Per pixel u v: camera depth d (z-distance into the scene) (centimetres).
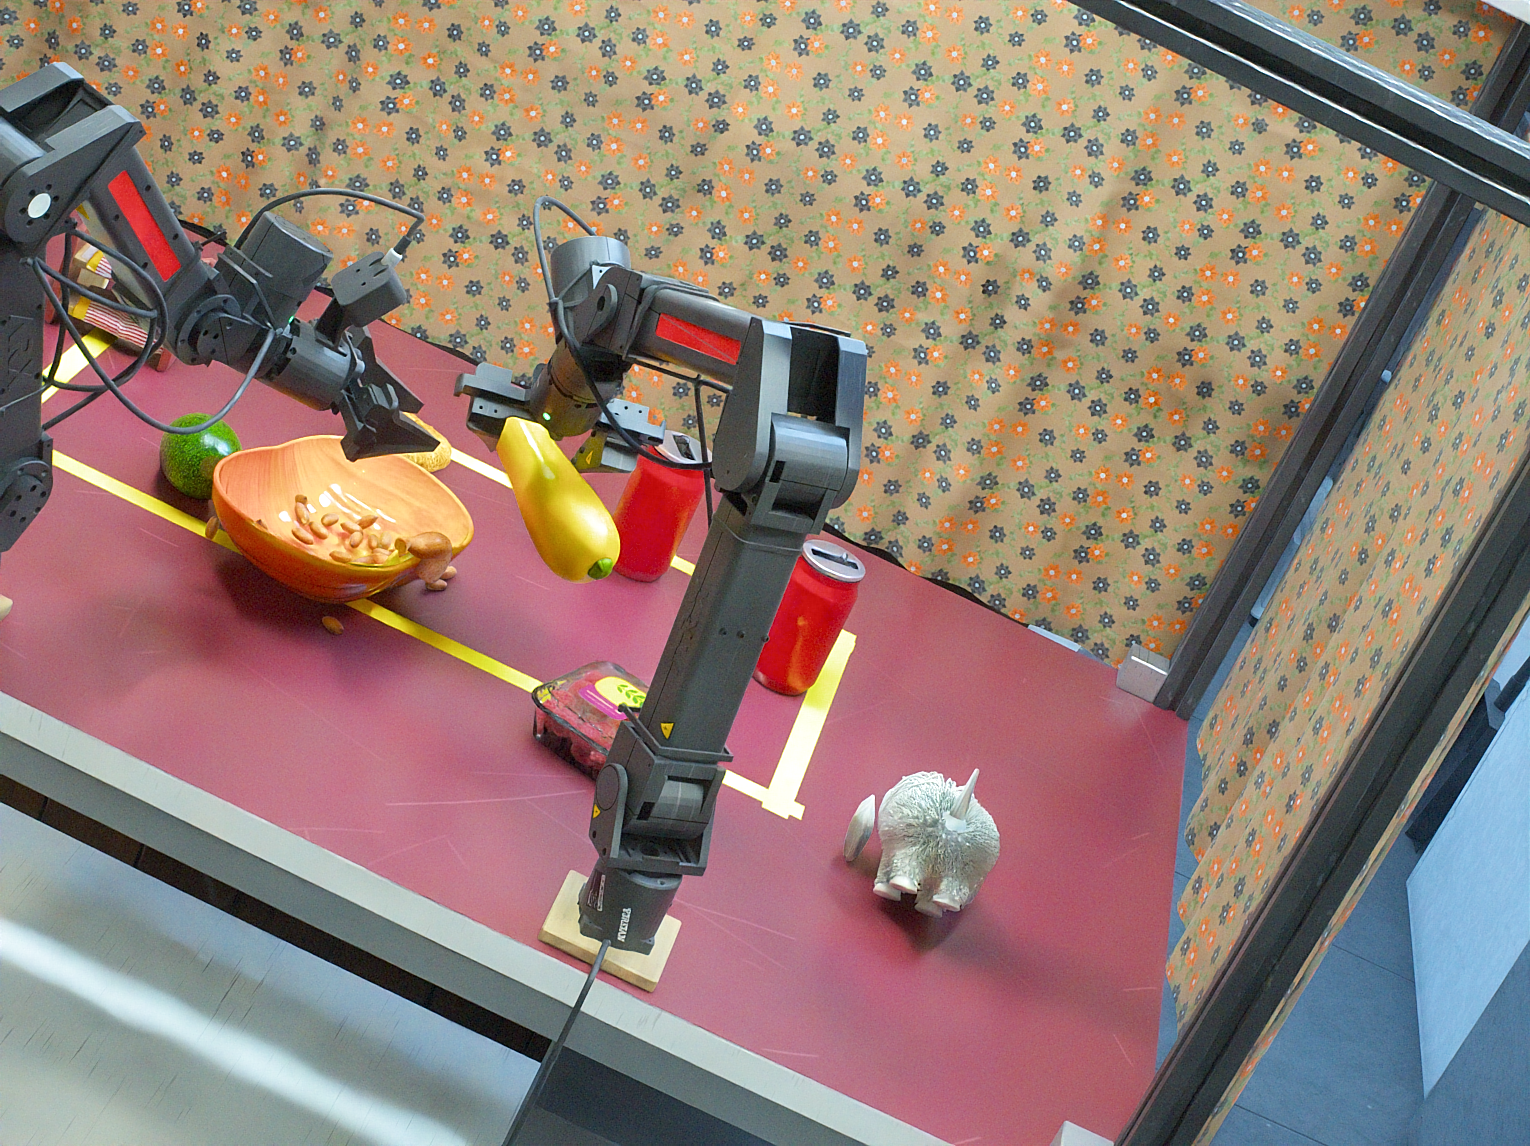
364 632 239.3
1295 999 204.7
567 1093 261.2
